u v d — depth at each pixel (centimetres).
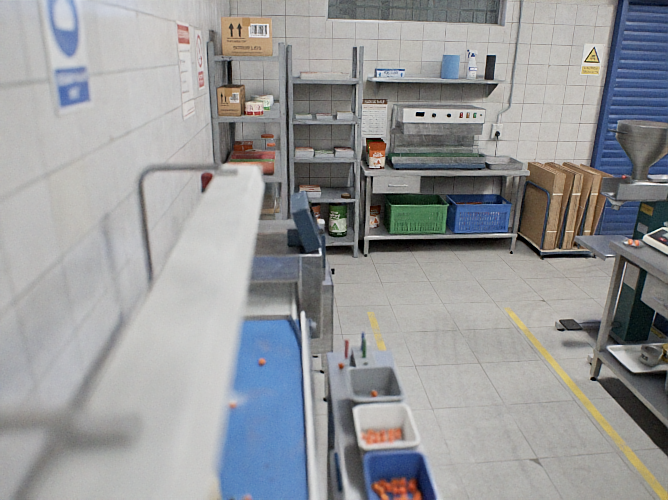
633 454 239.8
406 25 445.2
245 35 307.8
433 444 245.9
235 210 105.1
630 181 292.8
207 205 108.1
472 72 447.0
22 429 40.7
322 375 297.7
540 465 233.4
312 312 212.4
